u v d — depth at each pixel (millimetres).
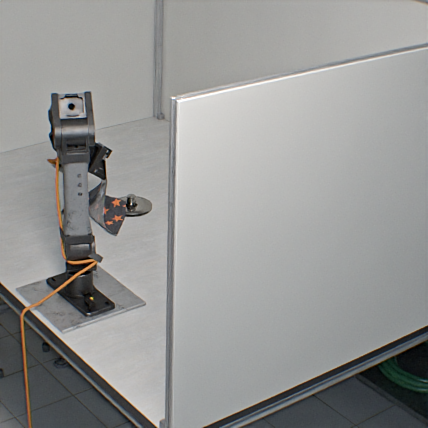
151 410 1932
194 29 3050
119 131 3199
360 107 1819
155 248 2516
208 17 2979
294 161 1766
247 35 2853
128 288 2339
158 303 2285
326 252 1915
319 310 1970
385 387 2988
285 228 1818
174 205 1643
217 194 1683
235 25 2886
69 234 2207
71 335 2154
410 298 2151
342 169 1852
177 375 1792
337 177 1852
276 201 1776
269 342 1913
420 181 2014
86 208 2201
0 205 2701
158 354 2103
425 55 1877
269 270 1834
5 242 2516
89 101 2162
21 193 2772
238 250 1765
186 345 1776
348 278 1988
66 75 3057
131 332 2174
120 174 2905
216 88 1619
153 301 2292
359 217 1936
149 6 3145
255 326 1870
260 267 1816
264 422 3047
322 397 3169
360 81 1792
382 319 2115
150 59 3228
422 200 2043
